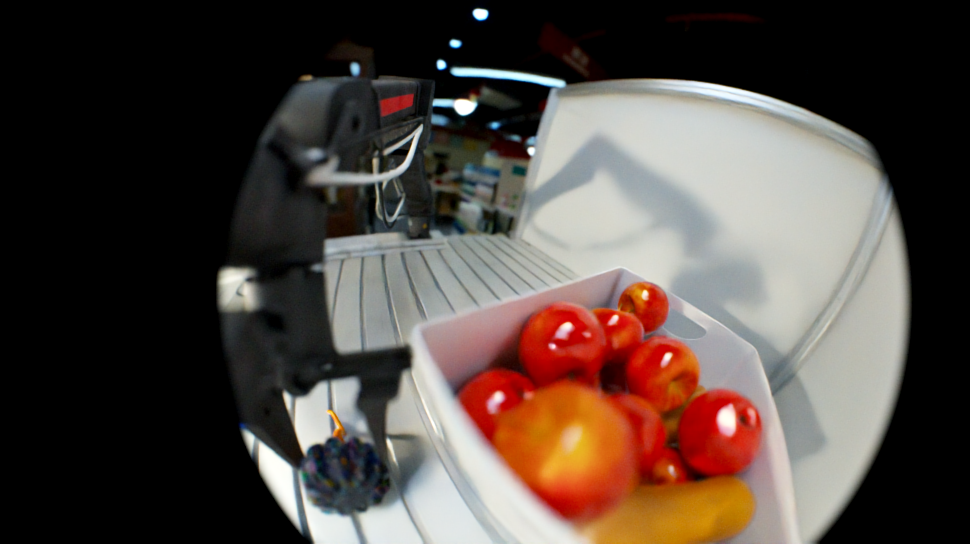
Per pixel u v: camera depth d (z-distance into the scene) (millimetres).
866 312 137
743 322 375
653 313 250
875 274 129
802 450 152
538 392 112
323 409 130
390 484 115
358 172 1806
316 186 895
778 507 57
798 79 539
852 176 144
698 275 433
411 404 191
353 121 75
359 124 77
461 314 124
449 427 95
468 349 145
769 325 334
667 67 1051
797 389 245
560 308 168
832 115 644
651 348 180
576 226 649
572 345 146
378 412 96
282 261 53
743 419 114
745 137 281
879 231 120
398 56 1192
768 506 64
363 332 249
